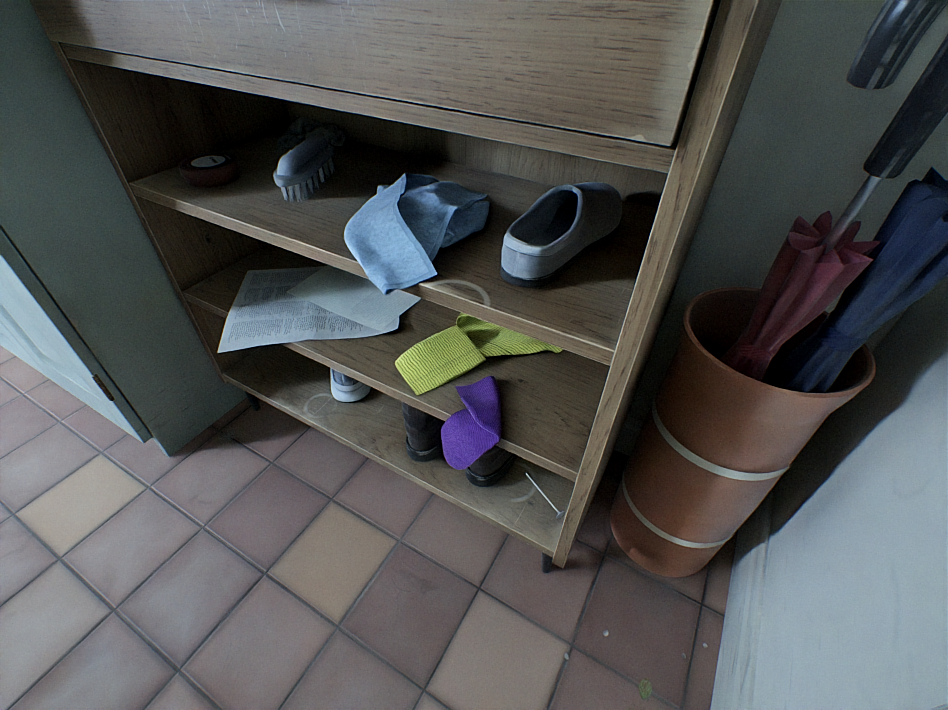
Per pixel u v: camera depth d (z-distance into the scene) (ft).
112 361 2.543
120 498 2.849
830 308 2.005
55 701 2.092
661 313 1.830
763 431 1.667
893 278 1.164
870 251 1.185
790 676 1.643
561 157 2.125
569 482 2.469
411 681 2.159
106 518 2.751
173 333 2.797
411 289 1.615
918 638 1.138
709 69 0.841
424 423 2.338
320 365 3.130
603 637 2.301
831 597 1.584
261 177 2.264
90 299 2.344
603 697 2.119
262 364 3.133
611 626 2.338
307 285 2.663
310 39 1.198
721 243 2.077
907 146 0.950
